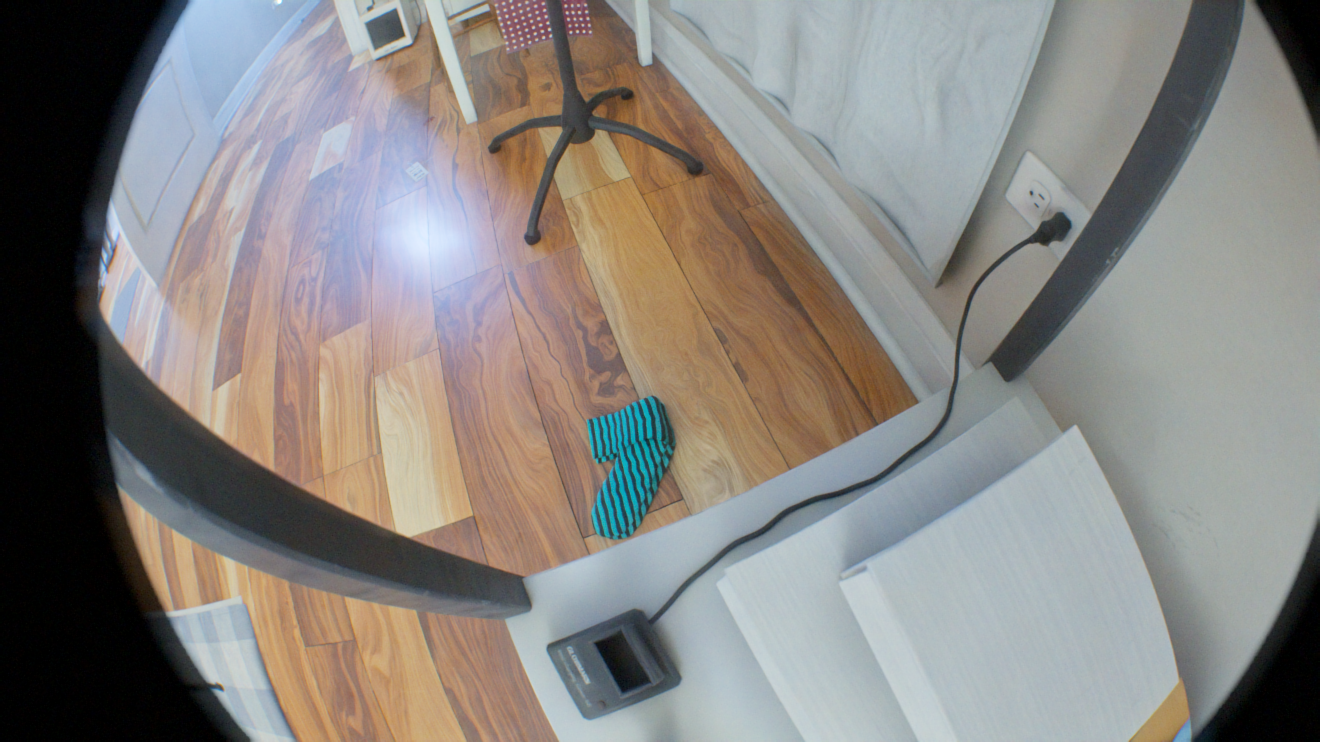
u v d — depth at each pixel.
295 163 1.167
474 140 1.115
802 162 0.862
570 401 0.749
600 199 0.978
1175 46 0.204
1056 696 0.175
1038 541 0.229
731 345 0.802
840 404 0.747
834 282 0.868
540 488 0.675
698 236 0.922
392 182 1.049
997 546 0.230
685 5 1.004
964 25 0.396
